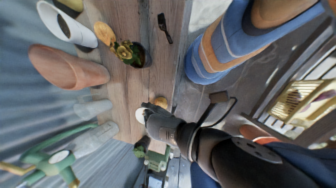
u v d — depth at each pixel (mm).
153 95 385
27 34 333
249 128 1000
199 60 580
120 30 328
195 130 122
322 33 650
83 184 614
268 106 827
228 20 262
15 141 351
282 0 192
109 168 788
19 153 366
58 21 321
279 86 888
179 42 288
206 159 108
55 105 398
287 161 80
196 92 1100
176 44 291
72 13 353
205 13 836
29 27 339
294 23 242
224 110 1088
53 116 396
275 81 772
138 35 314
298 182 65
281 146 90
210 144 103
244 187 69
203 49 437
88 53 396
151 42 310
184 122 148
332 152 95
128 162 1092
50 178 465
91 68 330
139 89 393
